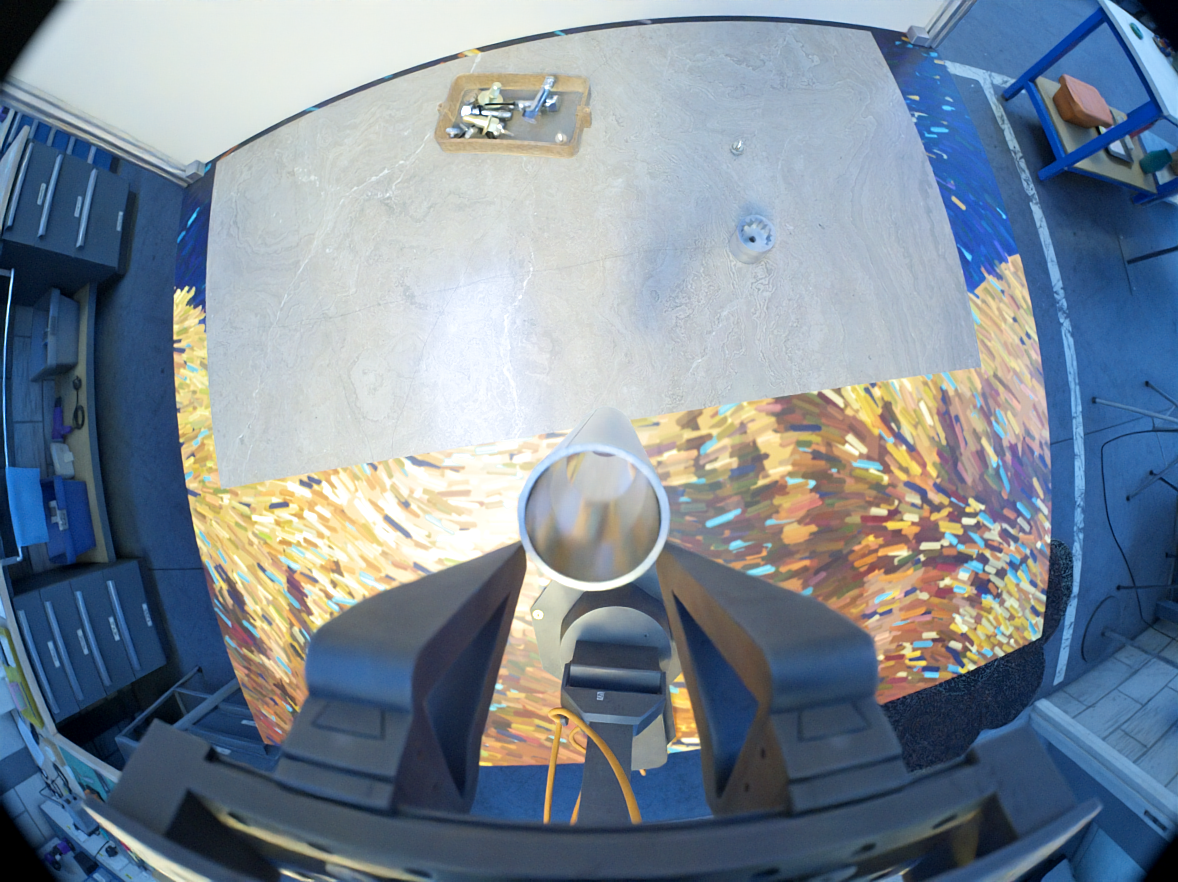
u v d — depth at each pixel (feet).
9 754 2.081
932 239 1.798
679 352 1.889
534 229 1.895
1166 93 1.515
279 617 2.050
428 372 1.945
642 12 1.764
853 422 1.866
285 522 2.020
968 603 1.866
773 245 1.847
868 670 0.215
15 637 2.347
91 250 4.133
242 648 2.079
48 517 4.214
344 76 1.788
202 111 1.553
